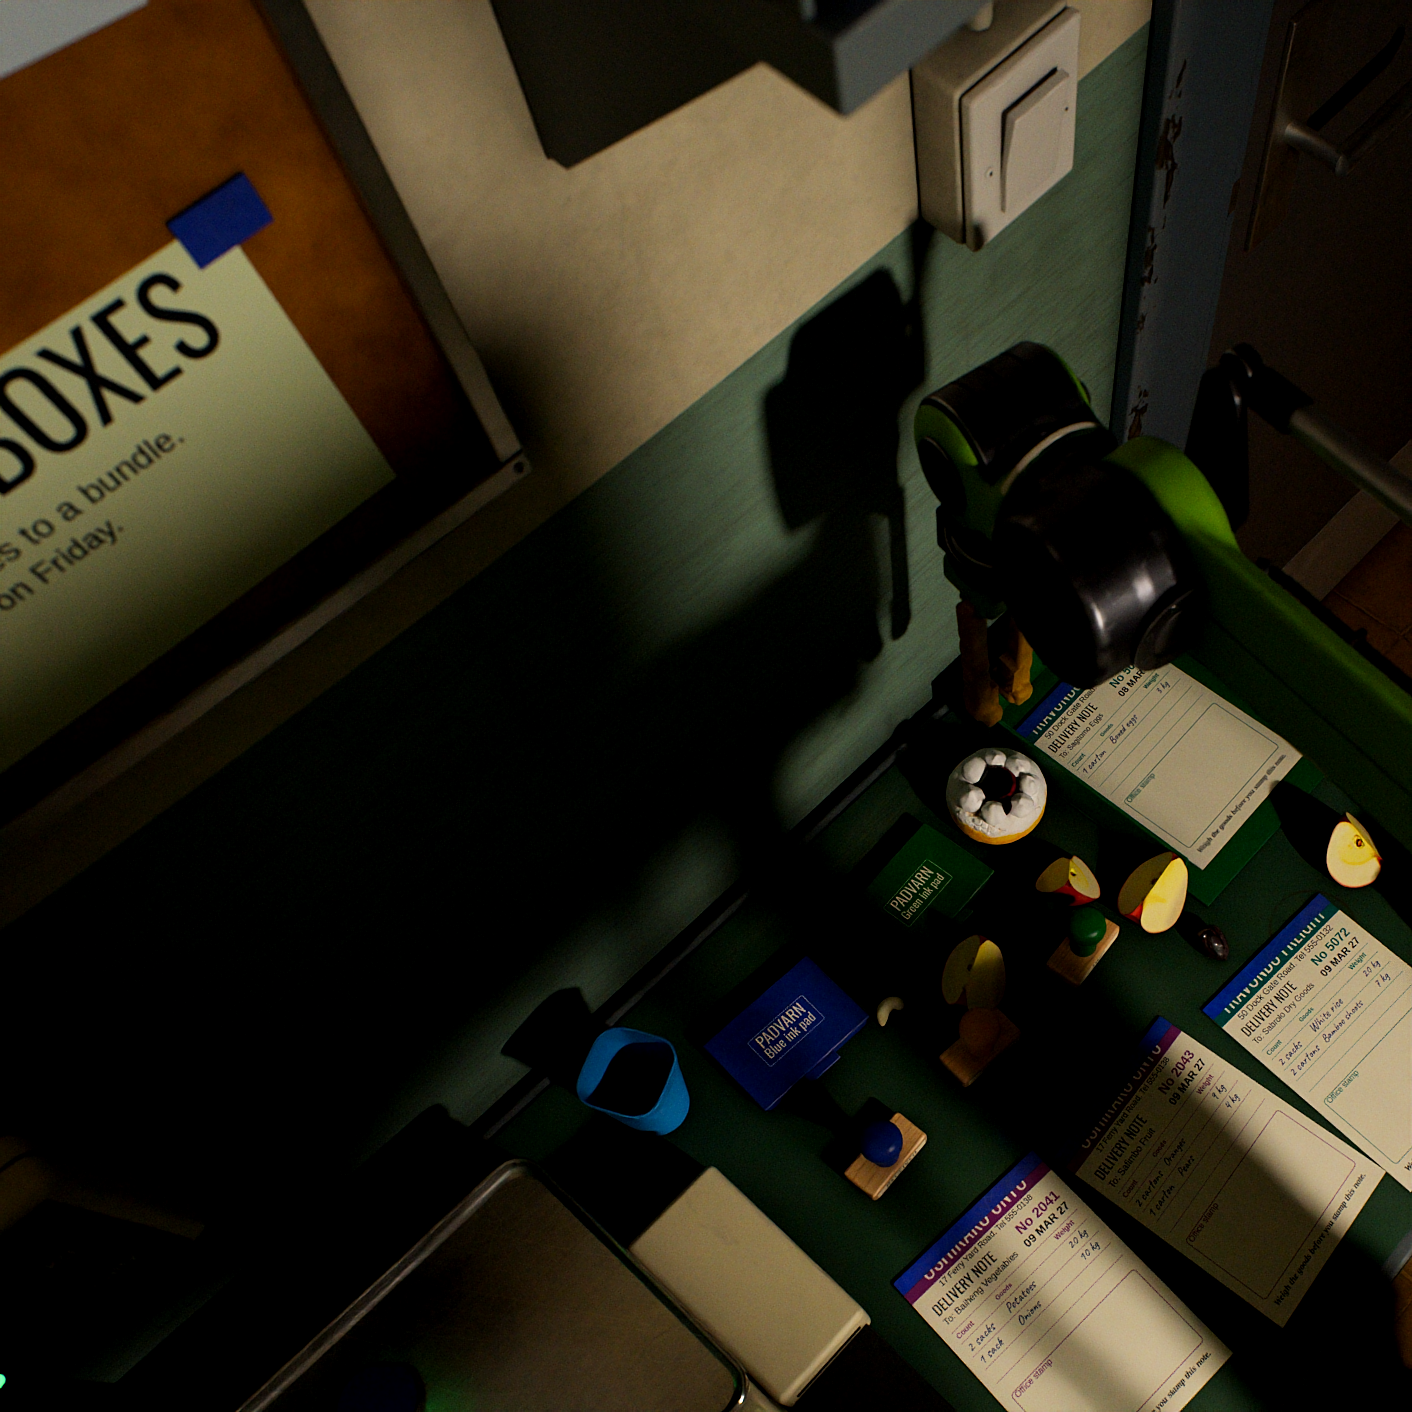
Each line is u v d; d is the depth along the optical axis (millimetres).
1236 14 875
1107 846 1147
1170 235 982
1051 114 738
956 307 870
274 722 663
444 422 612
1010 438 693
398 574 661
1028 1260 1015
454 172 557
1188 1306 1004
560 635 777
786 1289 939
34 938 644
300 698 665
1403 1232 1022
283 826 712
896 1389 947
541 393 657
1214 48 879
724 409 762
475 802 816
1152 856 1123
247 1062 817
